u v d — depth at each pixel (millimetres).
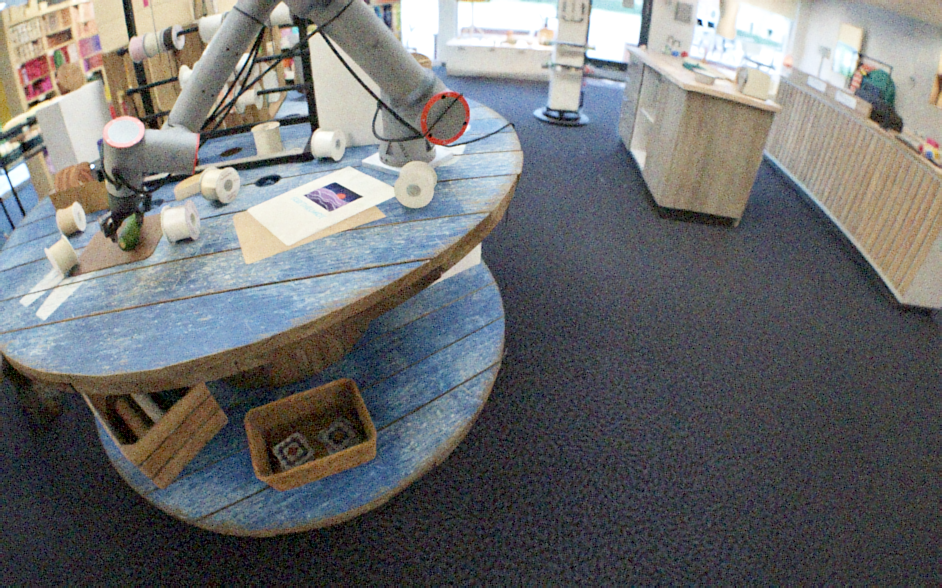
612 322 1678
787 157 2966
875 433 1118
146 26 1116
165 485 995
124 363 519
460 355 1473
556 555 976
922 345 1454
